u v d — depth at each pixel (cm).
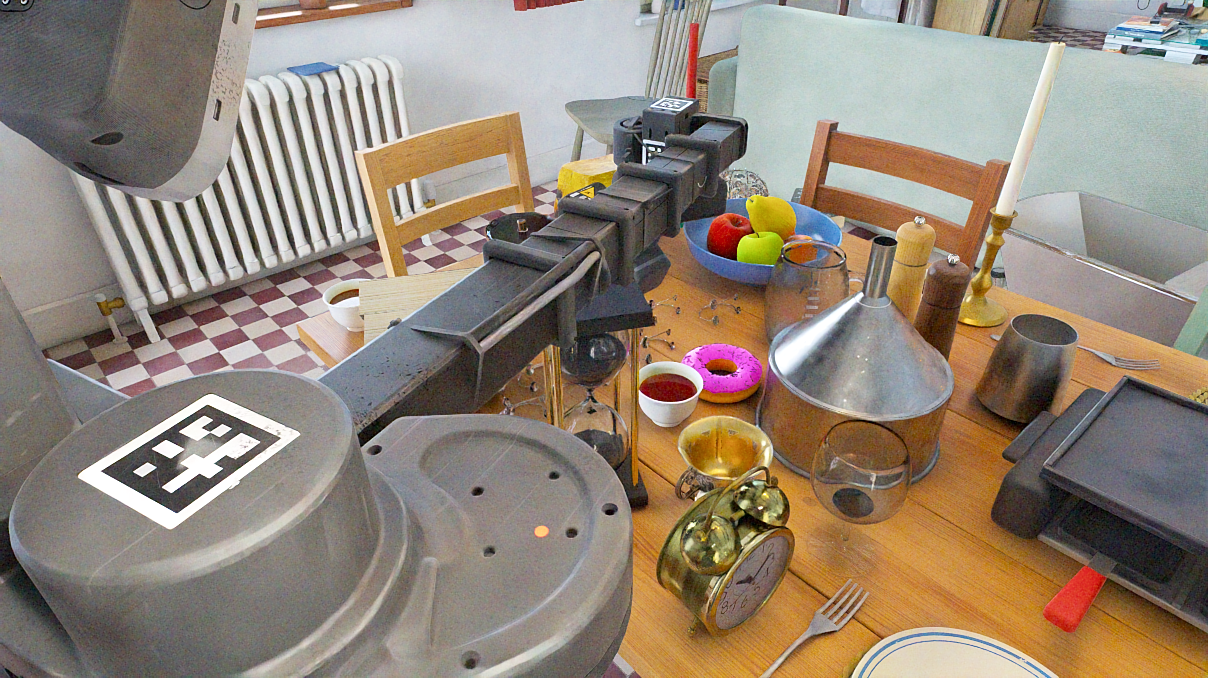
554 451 29.7
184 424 21.4
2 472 23.2
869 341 76.5
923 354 78.3
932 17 540.1
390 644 21.6
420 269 282.3
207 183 32.9
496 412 92.1
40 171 222.0
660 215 53.9
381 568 22.3
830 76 260.2
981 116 227.8
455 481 28.6
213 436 20.9
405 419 31.4
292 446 20.5
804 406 78.3
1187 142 193.2
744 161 303.3
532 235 46.2
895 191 258.2
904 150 138.1
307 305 261.2
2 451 23.1
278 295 267.3
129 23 27.5
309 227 265.8
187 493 19.1
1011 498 71.2
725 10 390.9
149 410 21.9
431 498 27.5
